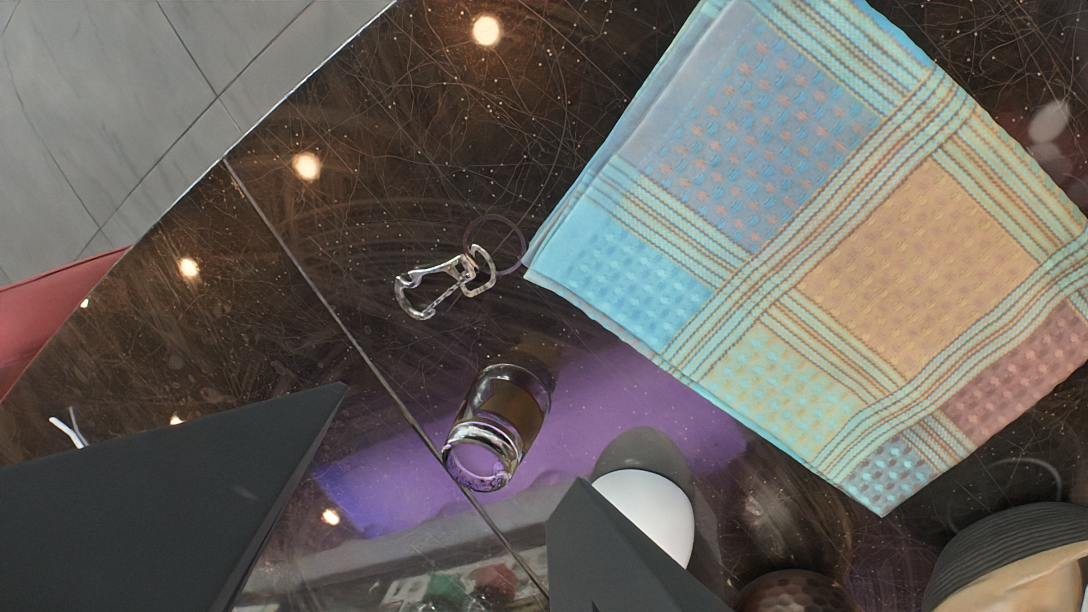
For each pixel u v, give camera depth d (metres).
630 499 0.292
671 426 0.295
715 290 0.245
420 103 0.251
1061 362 0.216
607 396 0.296
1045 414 0.243
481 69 0.238
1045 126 0.195
